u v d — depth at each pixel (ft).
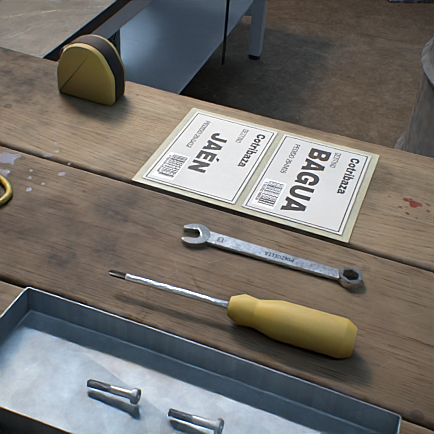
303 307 1.774
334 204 2.281
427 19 11.105
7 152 2.372
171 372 1.691
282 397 1.658
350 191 2.346
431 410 1.676
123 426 1.566
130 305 1.861
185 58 7.689
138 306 1.860
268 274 1.999
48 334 1.756
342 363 1.763
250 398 1.650
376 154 2.547
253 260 2.041
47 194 2.211
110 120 2.593
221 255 2.047
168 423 1.580
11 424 1.515
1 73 2.797
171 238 2.090
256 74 9.247
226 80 9.049
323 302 1.927
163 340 1.700
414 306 1.945
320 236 2.165
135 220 2.144
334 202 2.290
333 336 1.720
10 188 2.190
